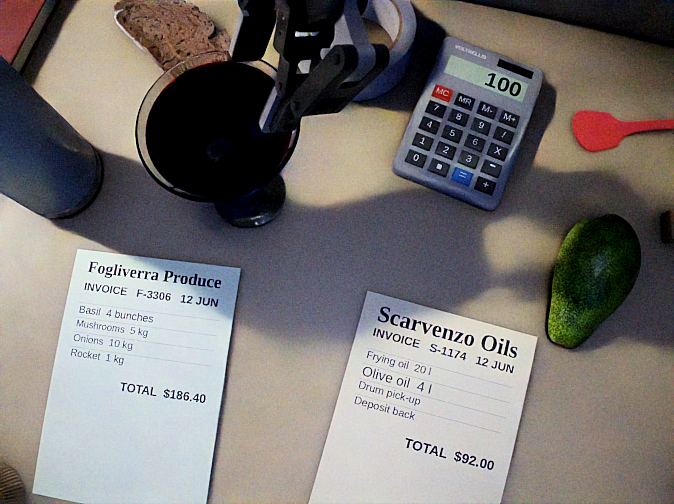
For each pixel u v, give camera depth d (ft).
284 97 0.964
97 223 1.556
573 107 1.627
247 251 1.533
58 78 1.667
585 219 1.433
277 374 1.456
